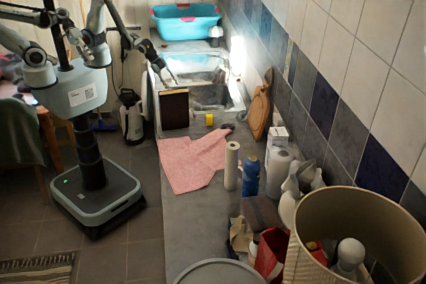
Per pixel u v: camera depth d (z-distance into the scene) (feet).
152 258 8.463
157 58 6.837
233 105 8.018
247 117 7.435
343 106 4.098
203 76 9.200
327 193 3.245
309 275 2.746
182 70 9.135
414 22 2.934
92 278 8.069
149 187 10.233
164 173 6.183
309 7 4.781
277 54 6.136
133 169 10.804
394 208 3.097
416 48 2.930
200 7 11.076
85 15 10.832
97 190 8.968
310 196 3.163
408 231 3.033
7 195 9.943
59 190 8.984
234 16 9.105
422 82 2.892
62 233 8.986
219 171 6.247
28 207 9.621
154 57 6.806
